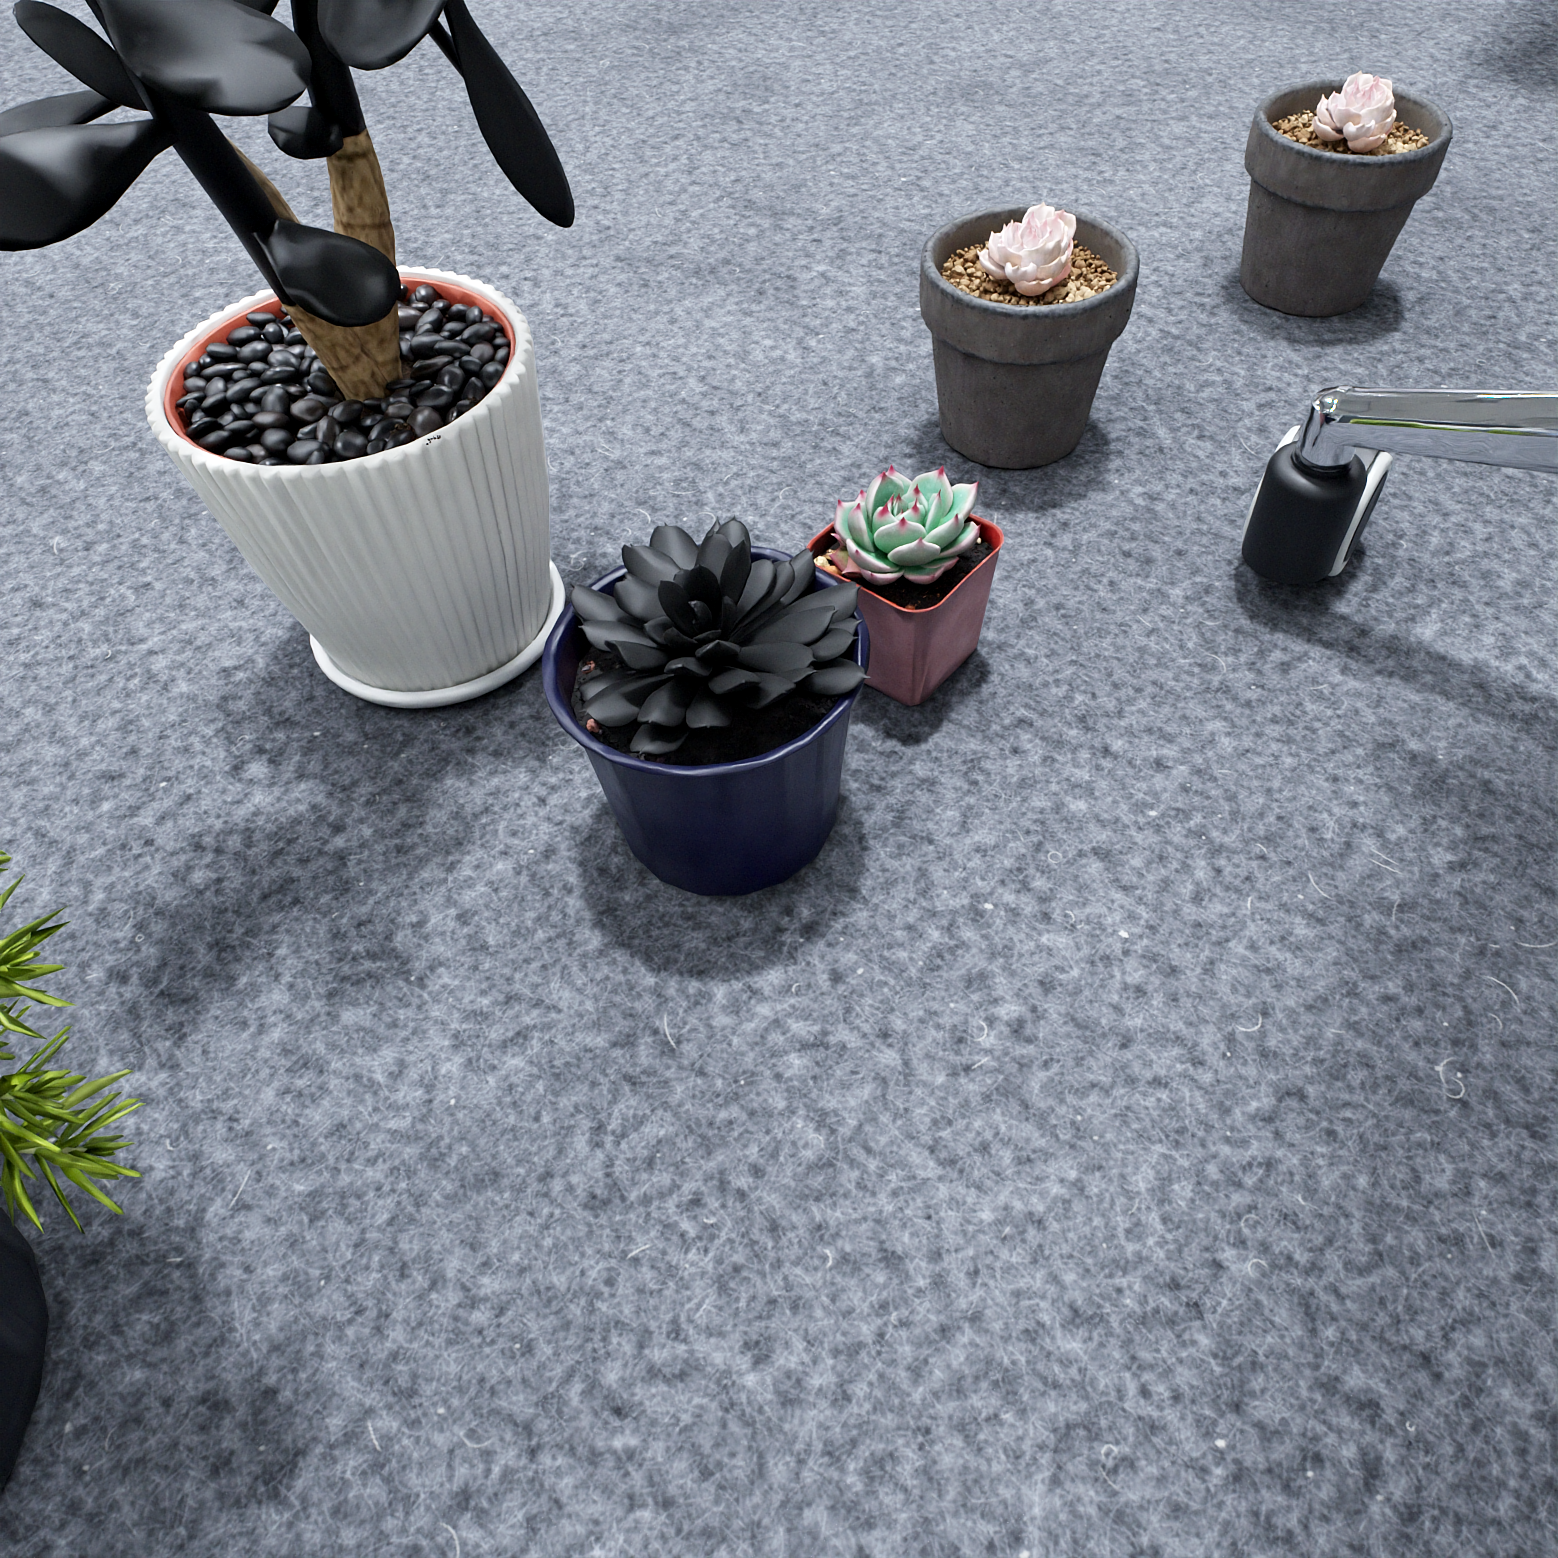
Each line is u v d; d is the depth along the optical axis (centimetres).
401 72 83.5
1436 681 44.6
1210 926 38.3
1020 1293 31.6
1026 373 48.5
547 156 36.3
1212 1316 31.0
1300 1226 32.4
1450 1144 33.6
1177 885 39.3
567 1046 36.5
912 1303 31.5
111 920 40.0
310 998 37.9
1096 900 39.1
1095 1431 29.5
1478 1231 32.1
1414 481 51.9
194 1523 29.0
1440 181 68.6
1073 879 39.6
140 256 68.3
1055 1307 31.3
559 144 75.5
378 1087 35.9
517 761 43.7
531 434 40.1
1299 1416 29.5
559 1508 28.9
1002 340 47.1
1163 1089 34.9
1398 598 47.4
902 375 58.3
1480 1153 33.4
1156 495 51.9
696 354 60.0
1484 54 79.3
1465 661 45.1
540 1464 29.5
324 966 38.6
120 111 80.9
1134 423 55.2
